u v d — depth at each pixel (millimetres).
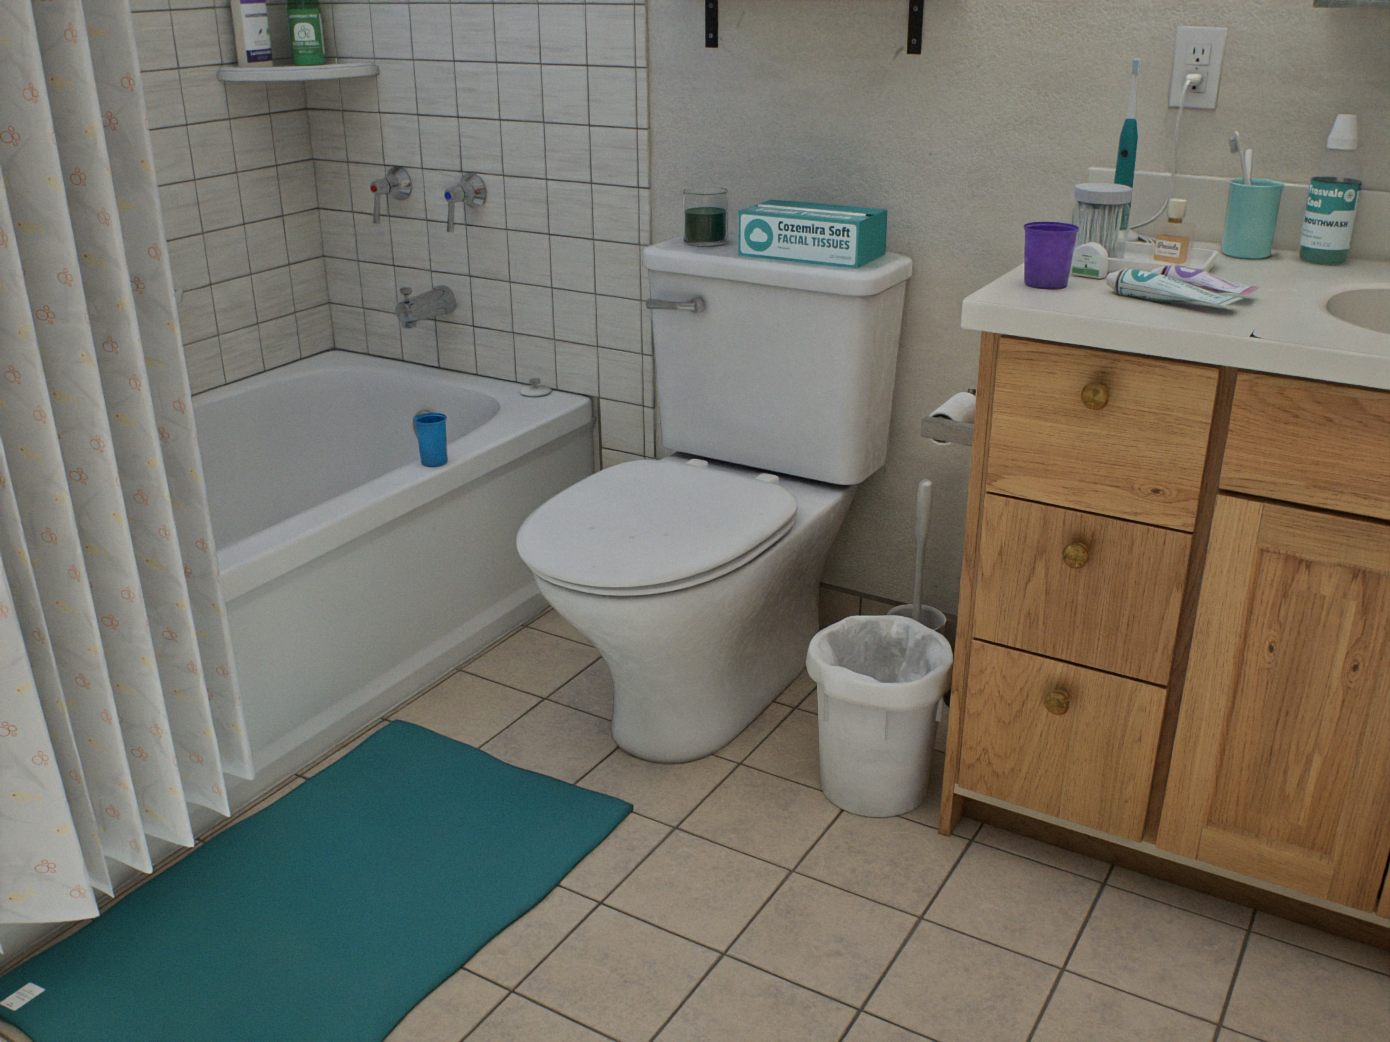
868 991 1670
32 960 1707
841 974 1699
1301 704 1582
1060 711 1727
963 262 2156
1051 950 1735
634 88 2355
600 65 2377
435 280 2776
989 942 1754
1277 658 1578
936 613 2378
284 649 2068
